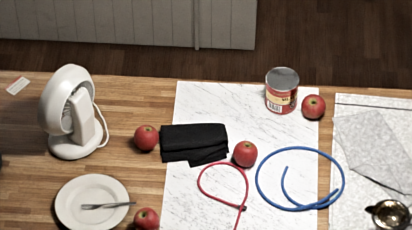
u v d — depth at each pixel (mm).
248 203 3160
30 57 4844
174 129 3317
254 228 3105
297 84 3315
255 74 4765
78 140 3254
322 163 3252
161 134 3313
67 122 3188
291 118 3364
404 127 3332
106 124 3358
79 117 3181
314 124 3348
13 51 4869
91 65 4810
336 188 3176
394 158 3245
